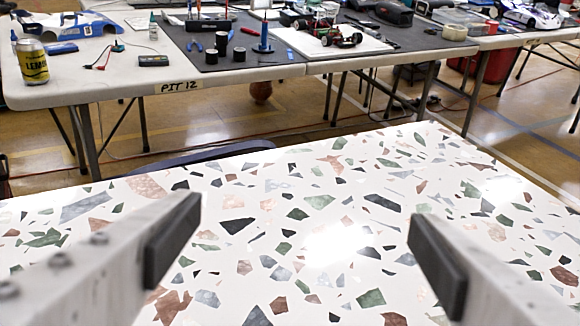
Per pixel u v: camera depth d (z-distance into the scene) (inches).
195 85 53.72
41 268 2.05
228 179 27.72
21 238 21.91
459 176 30.60
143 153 90.91
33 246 21.54
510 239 25.45
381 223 25.54
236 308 19.65
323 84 130.46
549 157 106.16
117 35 57.97
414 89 133.98
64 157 87.01
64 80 48.90
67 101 47.39
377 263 22.82
